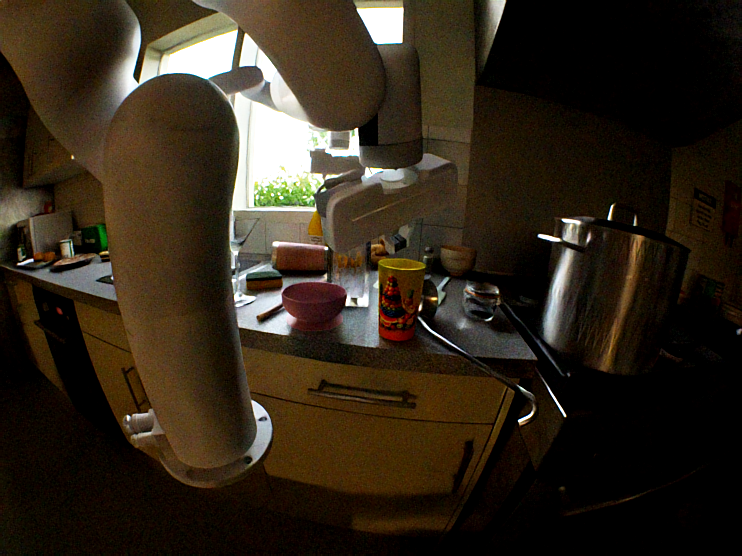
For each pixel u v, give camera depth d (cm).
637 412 30.0
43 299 65.6
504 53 70.8
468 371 43.3
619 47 58.0
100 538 42.9
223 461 19.1
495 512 44.3
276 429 59.0
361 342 45.4
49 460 58.4
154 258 13.2
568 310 39.0
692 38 28.1
